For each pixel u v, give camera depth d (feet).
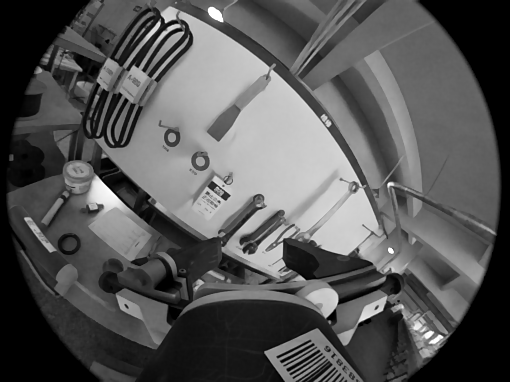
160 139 1.063
